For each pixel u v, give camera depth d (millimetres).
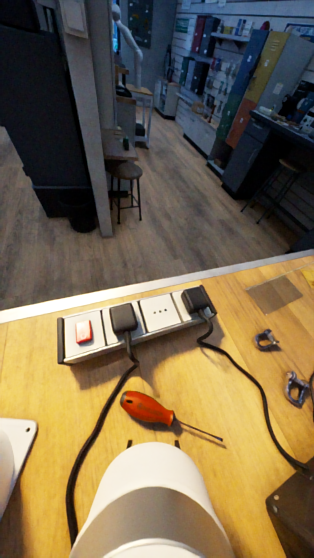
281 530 164
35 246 1288
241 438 217
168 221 1784
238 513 180
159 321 241
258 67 1783
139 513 61
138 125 2706
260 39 1714
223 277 374
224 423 223
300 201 2018
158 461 99
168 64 3834
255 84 1845
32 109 927
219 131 2445
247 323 317
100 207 1224
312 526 145
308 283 415
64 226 1464
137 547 52
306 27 1660
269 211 2354
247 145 1950
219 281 365
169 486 72
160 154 2815
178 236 1672
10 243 1261
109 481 94
